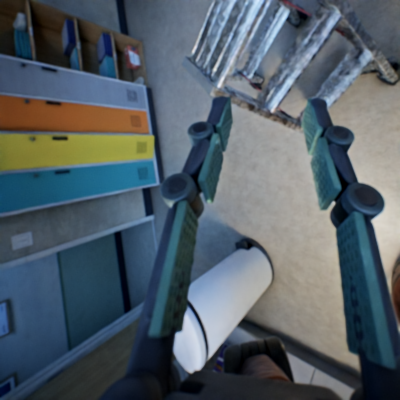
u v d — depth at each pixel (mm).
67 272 2822
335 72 799
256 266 1325
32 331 2493
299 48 647
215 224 1786
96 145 1754
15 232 1637
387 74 803
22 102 1480
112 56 2164
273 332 1456
